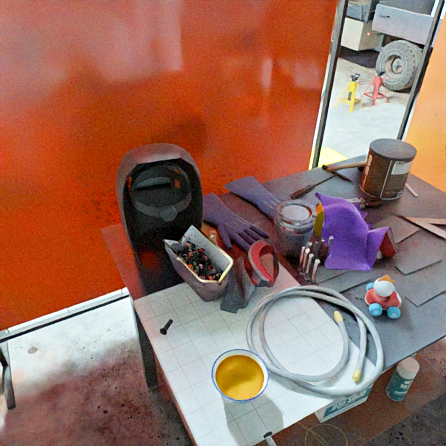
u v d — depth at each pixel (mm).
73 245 1670
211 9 1401
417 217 1380
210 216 1338
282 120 1822
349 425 1477
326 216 1191
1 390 1787
